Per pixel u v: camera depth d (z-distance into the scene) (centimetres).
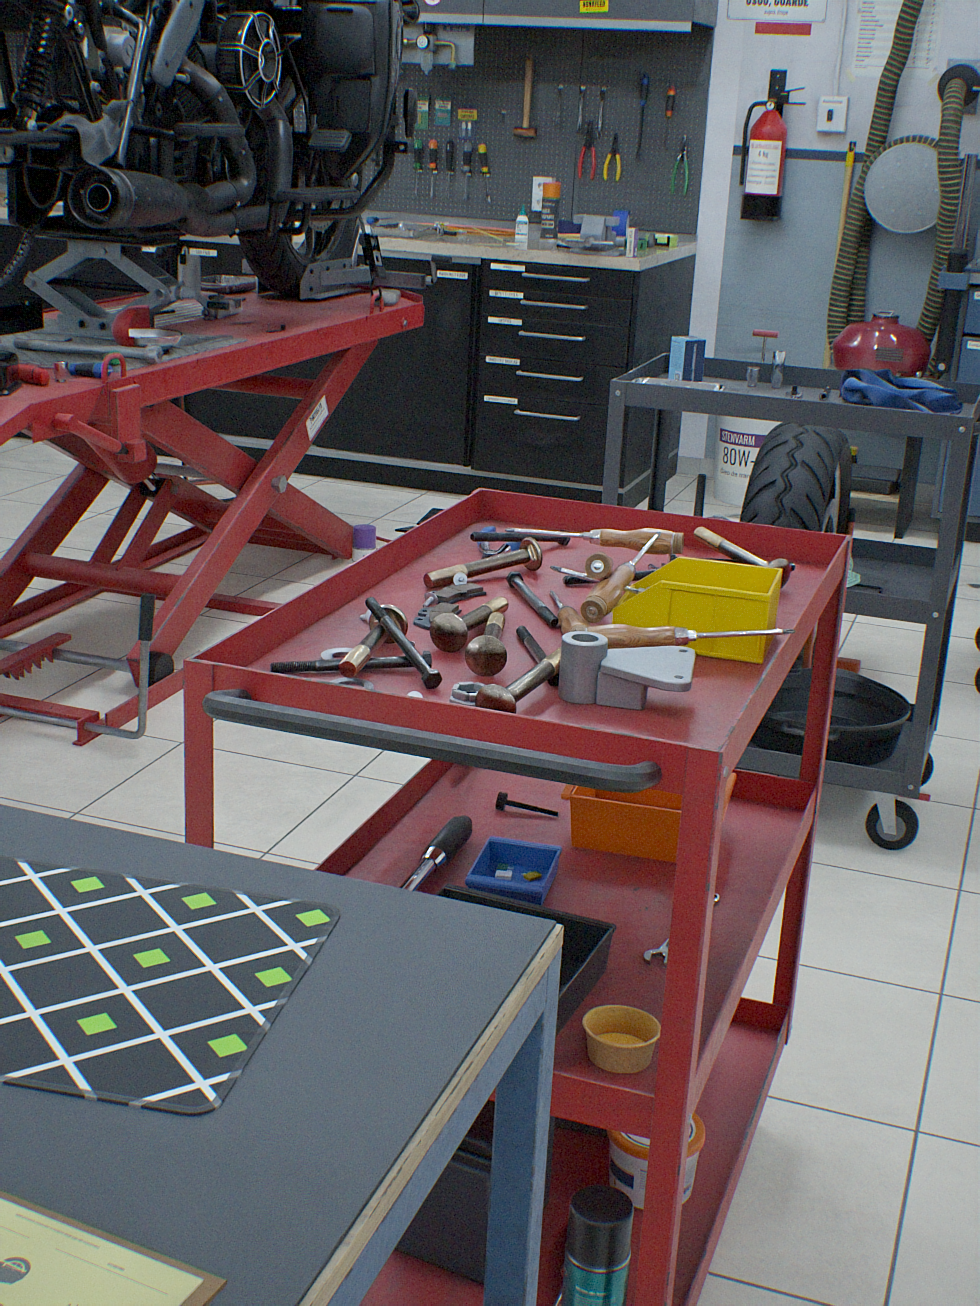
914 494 578.4
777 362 330.0
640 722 150.6
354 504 566.0
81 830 111.7
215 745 352.8
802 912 219.3
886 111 568.2
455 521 211.8
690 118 598.0
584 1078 147.8
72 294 393.3
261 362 388.4
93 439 319.7
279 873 107.0
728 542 200.5
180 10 365.1
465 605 182.7
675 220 610.3
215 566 401.5
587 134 610.7
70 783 330.0
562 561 202.3
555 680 158.6
